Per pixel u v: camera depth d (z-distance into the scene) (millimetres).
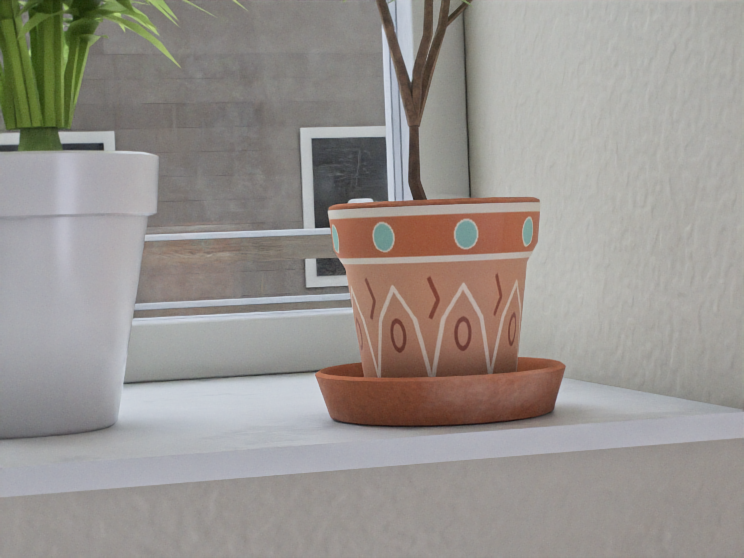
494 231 710
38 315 710
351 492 680
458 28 1030
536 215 734
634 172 815
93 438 709
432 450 679
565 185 895
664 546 749
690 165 760
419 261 709
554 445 696
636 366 823
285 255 10063
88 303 720
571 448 700
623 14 819
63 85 752
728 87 724
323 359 1009
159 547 669
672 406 747
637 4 804
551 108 909
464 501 700
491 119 995
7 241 701
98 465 638
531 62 933
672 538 748
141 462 642
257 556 686
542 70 918
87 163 705
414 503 693
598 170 855
